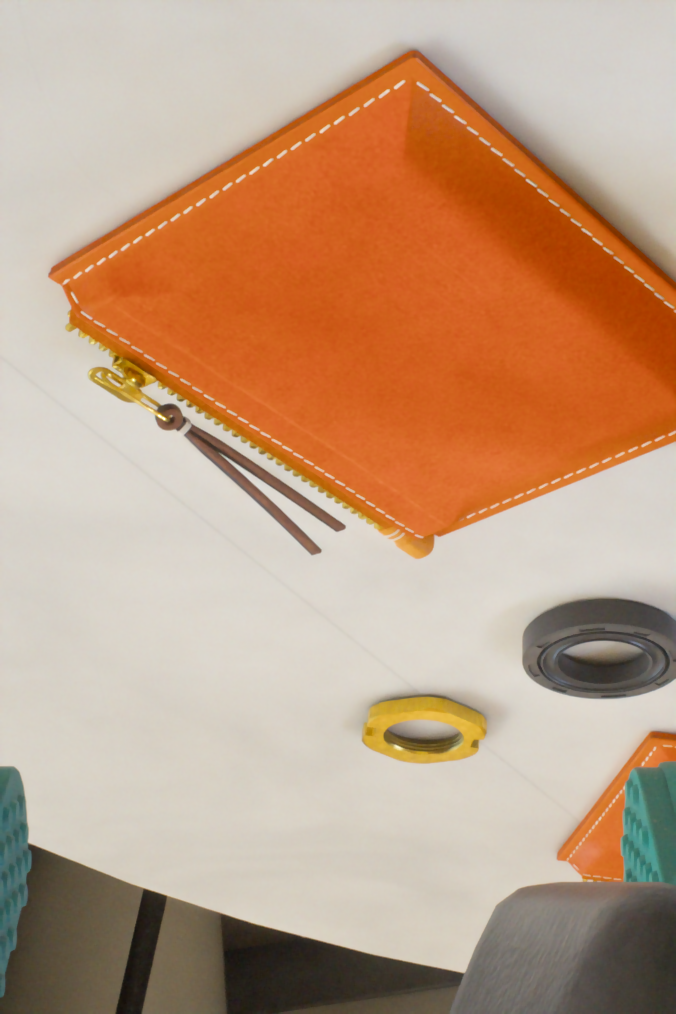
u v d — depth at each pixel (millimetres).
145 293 333
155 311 337
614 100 297
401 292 329
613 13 282
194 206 319
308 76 296
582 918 71
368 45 290
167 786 528
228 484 396
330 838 553
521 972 76
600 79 293
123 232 326
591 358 341
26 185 321
